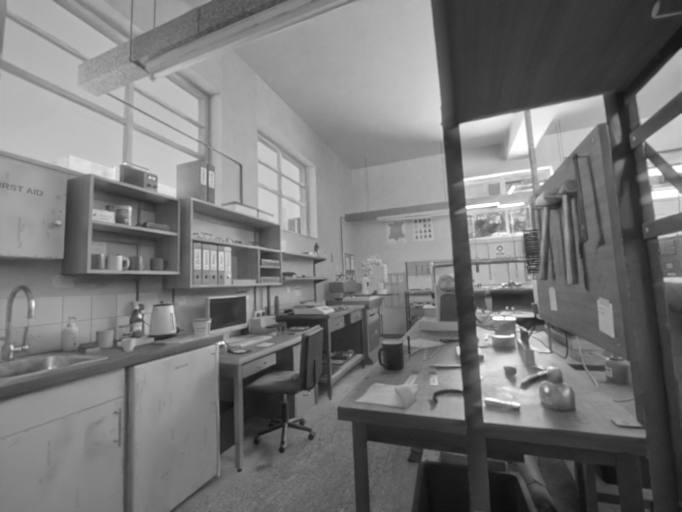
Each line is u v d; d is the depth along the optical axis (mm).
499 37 452
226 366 2095
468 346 668
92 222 1692
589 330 811
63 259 1732
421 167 6502
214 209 2616
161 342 1741
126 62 1713
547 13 412
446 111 649
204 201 2414
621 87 585
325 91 4136
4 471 1051
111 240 1991
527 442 659
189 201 2288
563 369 1043
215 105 3128
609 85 578
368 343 4537
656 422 546
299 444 2320
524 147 5300
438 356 1302
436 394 869
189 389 1775
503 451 699
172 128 2503
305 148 4867
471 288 674
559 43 467
